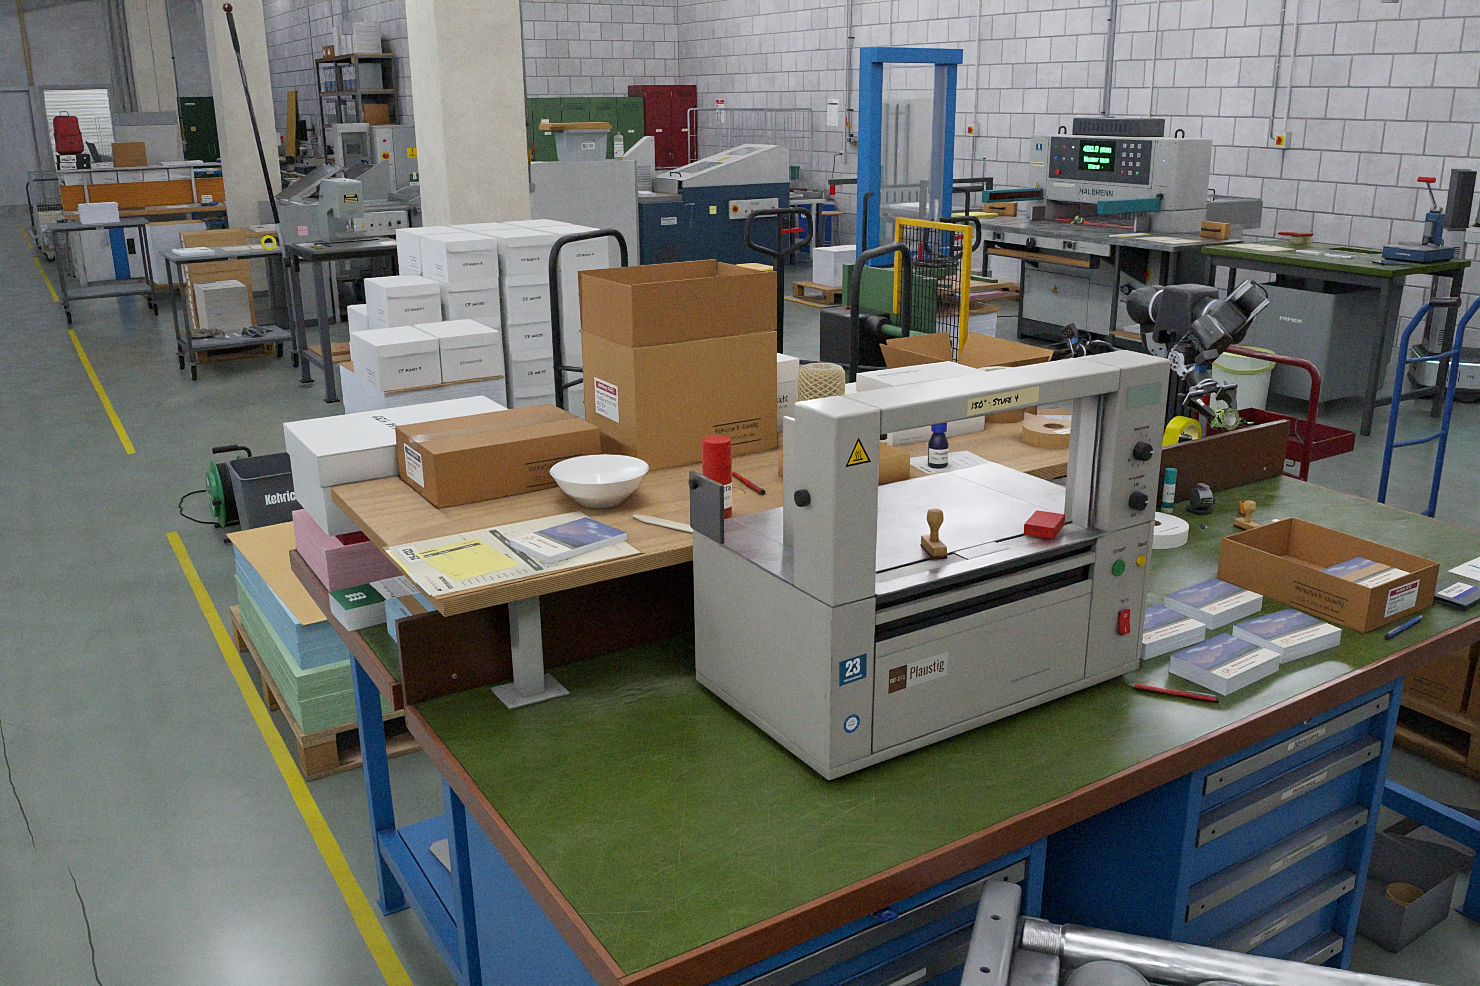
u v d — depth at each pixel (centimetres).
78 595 448.7
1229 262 703.1
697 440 230.0
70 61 2040.2
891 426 152.7
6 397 760.2
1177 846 185.7
